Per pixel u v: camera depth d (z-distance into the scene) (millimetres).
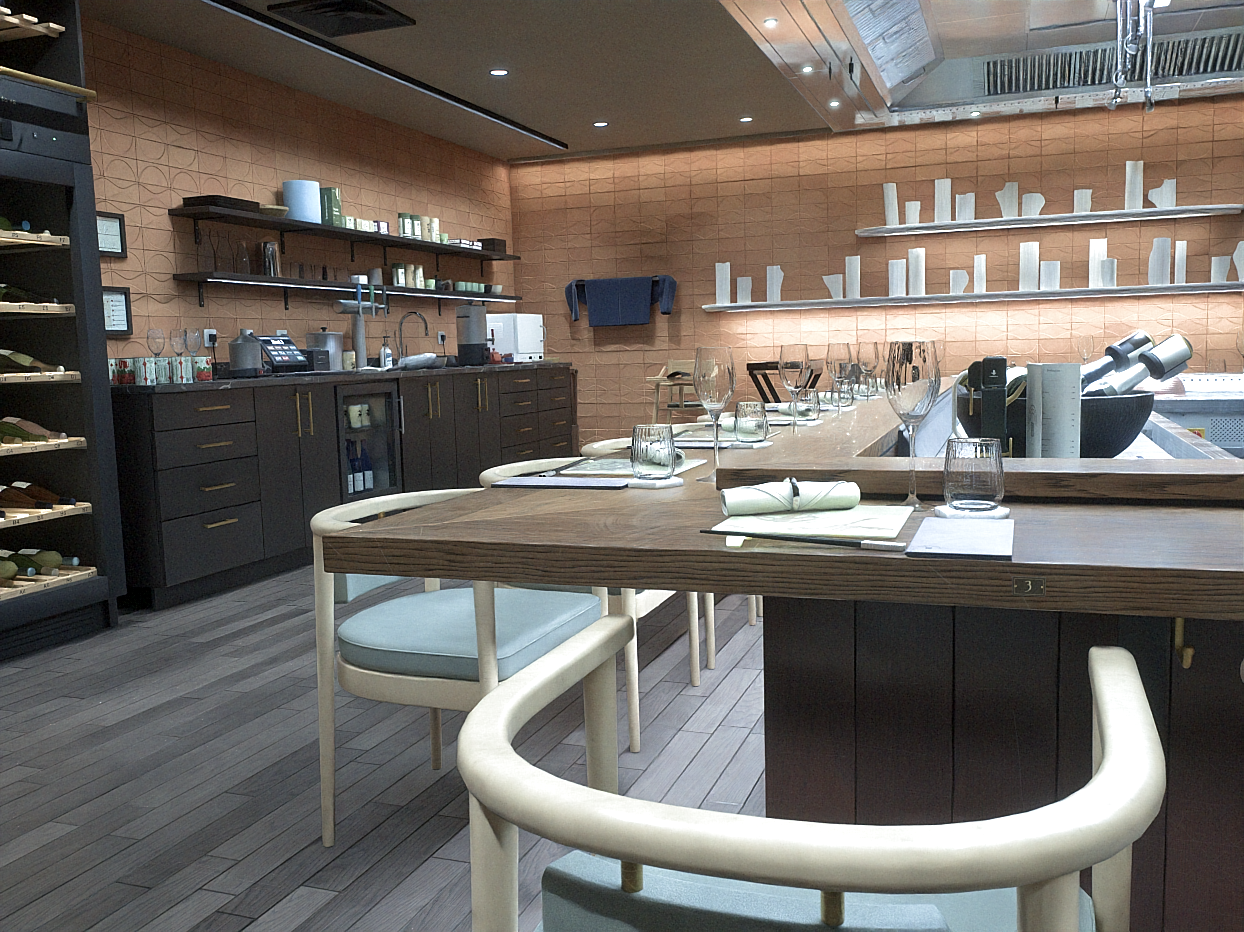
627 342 8295
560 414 7948
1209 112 6778
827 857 680
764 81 6104
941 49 4880
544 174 8370
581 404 8487
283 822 2324
